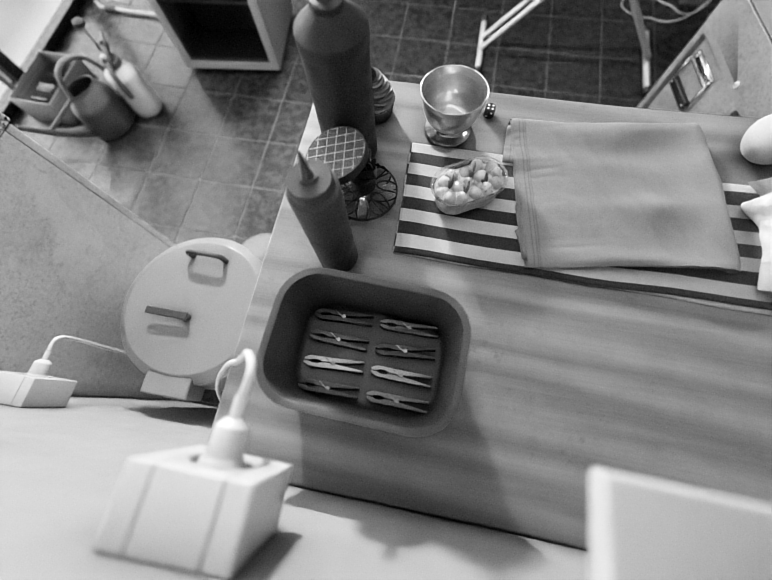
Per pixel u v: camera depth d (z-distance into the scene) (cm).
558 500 39.0
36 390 59.7
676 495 13.5
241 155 164.8
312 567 22.5
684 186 48.9
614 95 168.8
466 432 41.4
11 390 58.6
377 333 45.0
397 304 41.6
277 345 38.3
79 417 58.2
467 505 39.1
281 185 159.1
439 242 48.6
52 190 71.0
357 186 46.2
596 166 50.4
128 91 156.5
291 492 38.0
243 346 45.4
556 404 42.1
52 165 70.3
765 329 44.0
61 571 17.8
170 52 186.2
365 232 49.8
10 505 23.8
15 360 69.7
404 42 183.6
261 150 165.4
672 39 178.0
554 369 43.3
